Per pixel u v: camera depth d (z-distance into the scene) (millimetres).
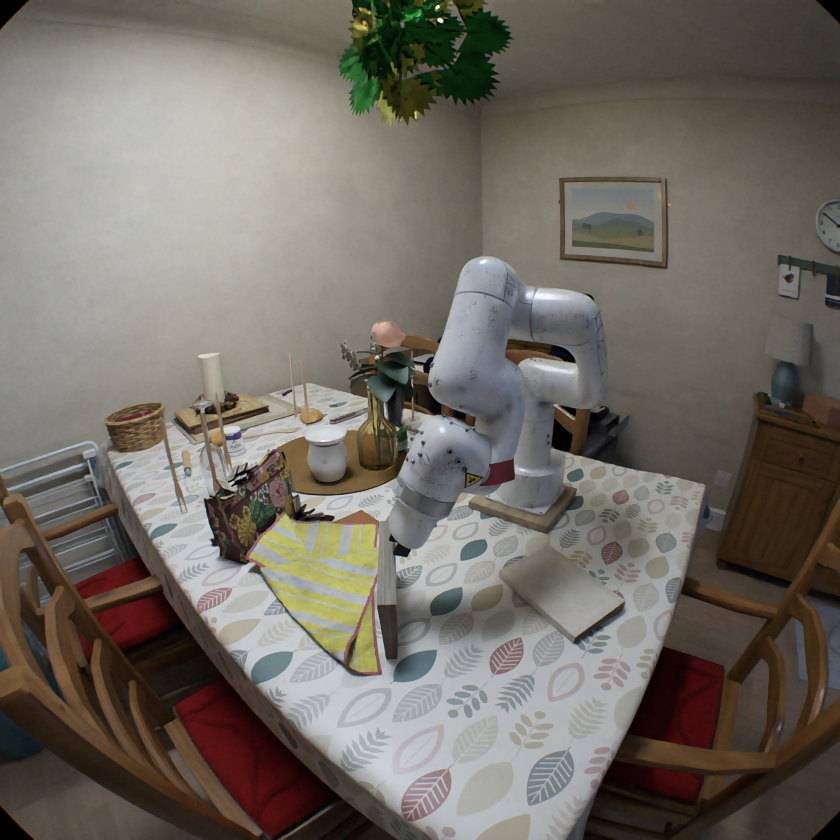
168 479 907
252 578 605
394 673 448
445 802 277
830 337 1231
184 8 794
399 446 1054
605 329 2100
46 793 510
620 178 1748
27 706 145
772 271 1371
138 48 797
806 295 1274
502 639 499
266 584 595
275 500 737
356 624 526
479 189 2339
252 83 1175
